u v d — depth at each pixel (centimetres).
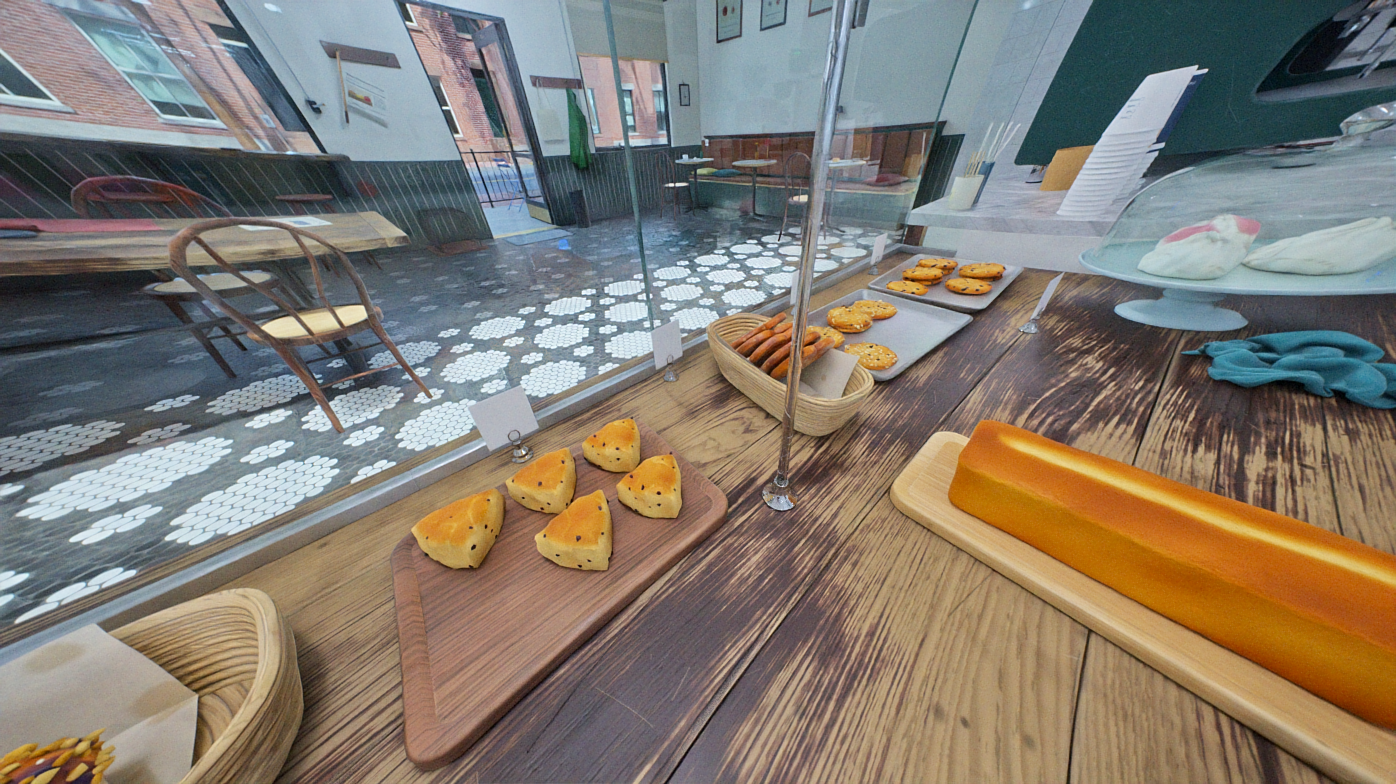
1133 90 121.8
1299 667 29.9
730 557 38.8
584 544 34.8
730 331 69.5
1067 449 37.3
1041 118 134.1
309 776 29.2
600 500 38.6
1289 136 111.8
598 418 58.7
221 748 24.7
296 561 42.1
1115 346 69.5
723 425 55.9
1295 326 71.9
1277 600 28.6
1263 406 55.9
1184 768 28.2
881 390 61.5
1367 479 46.7
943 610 34.4
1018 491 35.3
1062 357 67.3
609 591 34.9
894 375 61.1
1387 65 160.2
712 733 28.4
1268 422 53.4
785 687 30.2
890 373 65.1
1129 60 120.8
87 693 30.2
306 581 40.2
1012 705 29.7
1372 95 105.9
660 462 42.3
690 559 38.8
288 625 31.7
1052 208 110.2
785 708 29.3
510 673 30.5
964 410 56.6
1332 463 48.3
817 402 46.8
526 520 41.9
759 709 29.3
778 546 39.6
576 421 58.3
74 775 25.6
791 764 27.2
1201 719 30.1
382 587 38.8
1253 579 29.0
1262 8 109.1
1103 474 34.9
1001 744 28.2
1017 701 29.9
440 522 37.5
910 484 43.6
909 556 38.4
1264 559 29.5
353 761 29.4
